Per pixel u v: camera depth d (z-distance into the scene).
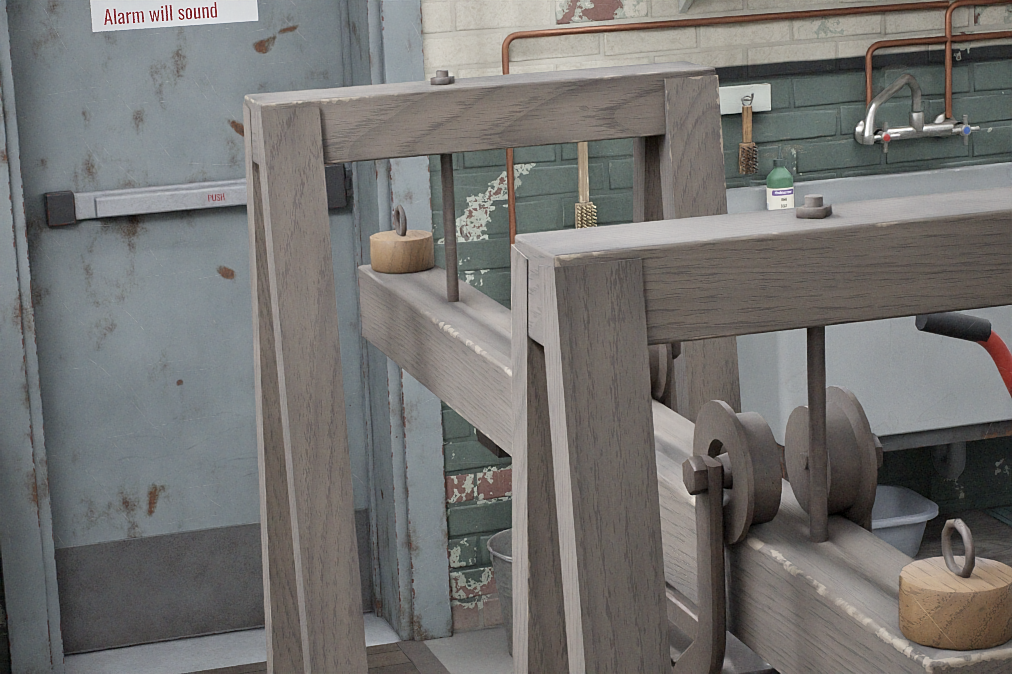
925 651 1.523
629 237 1.655
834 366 4.887
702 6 5.320
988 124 5.594
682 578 1.914
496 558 5.204
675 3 5.300
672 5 5.298
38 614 5.124
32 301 5.006
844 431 1.781
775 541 1.759
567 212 5.321
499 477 5.401
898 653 1.543
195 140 5.245
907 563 1.696
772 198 5.380
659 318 1.635
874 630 1.575
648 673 1.644
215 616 5.475
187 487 5.396
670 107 2.630
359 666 2.576
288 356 2.527
